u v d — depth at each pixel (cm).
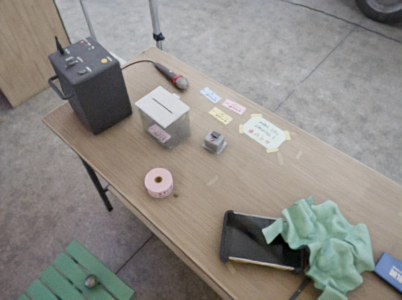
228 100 131.8
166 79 141.7
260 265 90.4
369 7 277.1
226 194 104.9
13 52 211.3
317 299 81.0
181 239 96.0
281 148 115.6
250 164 111.8
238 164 112.0
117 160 115.2
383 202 100.9
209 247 94.2
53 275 116.6
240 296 85.6
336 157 112.2
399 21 269.1
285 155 113.6
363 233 90.2
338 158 111.9
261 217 95.9
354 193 103.2
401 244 92.5
